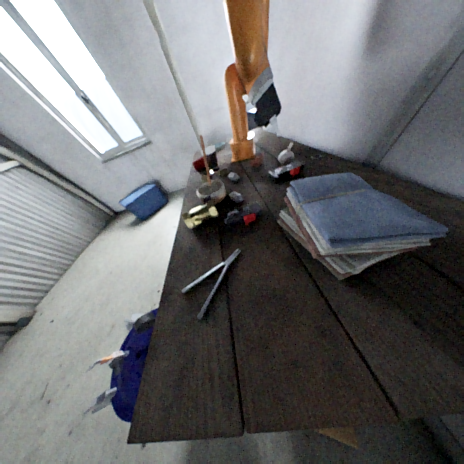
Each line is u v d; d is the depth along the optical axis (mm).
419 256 163
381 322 135
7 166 1314
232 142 550
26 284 1263
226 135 1690
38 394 748
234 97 420
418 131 247
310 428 107
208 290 214
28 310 1186
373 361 120
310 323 150
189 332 180
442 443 357
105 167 1774
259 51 256
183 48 1119
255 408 122
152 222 1752
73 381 740
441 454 357
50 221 1547
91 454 539
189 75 1243
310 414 111
